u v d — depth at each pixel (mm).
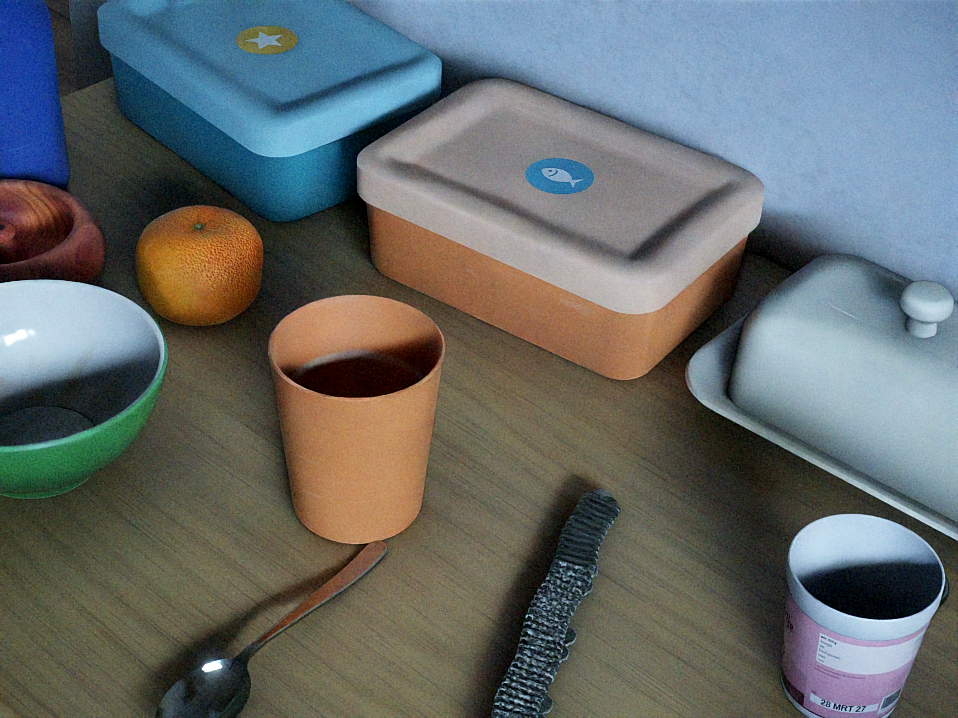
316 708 693
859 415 792
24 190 914
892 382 778
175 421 826
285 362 754
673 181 893
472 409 841
